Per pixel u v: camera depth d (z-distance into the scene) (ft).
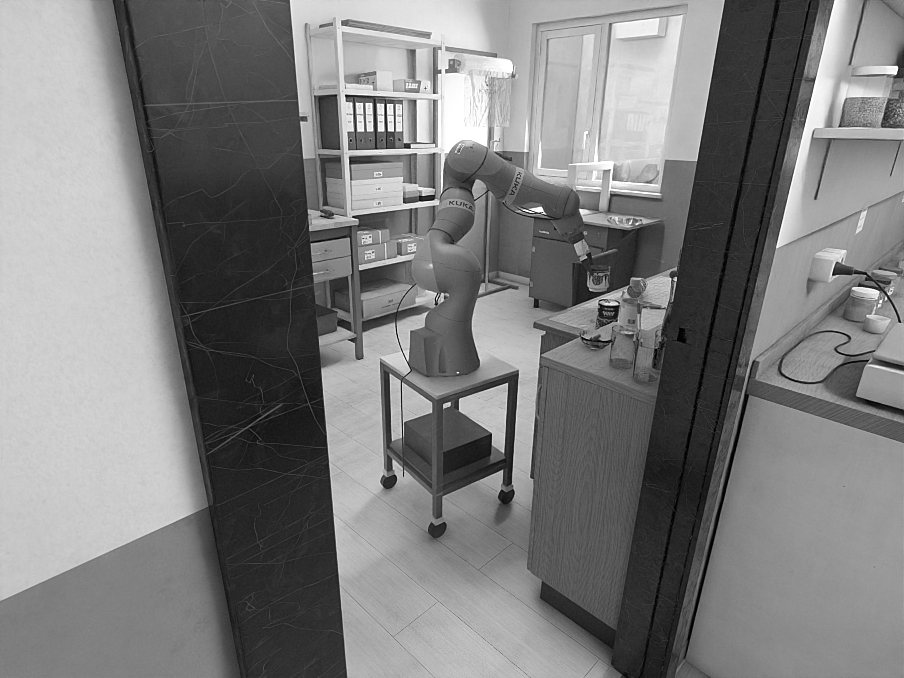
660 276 8.732
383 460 8.201
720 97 3.251
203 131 0.906
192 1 0.844
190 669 1.241
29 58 0.766
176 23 0.837
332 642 1.488
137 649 1.133
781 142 3.109
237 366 1.065
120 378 0.966
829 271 4.484
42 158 0.806
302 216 1.076
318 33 11.026
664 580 4.435
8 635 0.951
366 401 9.927
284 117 0.997
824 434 3.831
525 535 6.738
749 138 3.191
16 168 0.788
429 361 6.314
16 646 0.965
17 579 0.937
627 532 4.779
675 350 3.860
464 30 14.265
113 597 1.066
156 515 1.083
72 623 1.024
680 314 3.767
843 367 4.290
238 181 0.969
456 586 5.985
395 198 12.775
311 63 11.553
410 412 9.568
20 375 0.860
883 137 3.301
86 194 0.857
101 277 0.902
